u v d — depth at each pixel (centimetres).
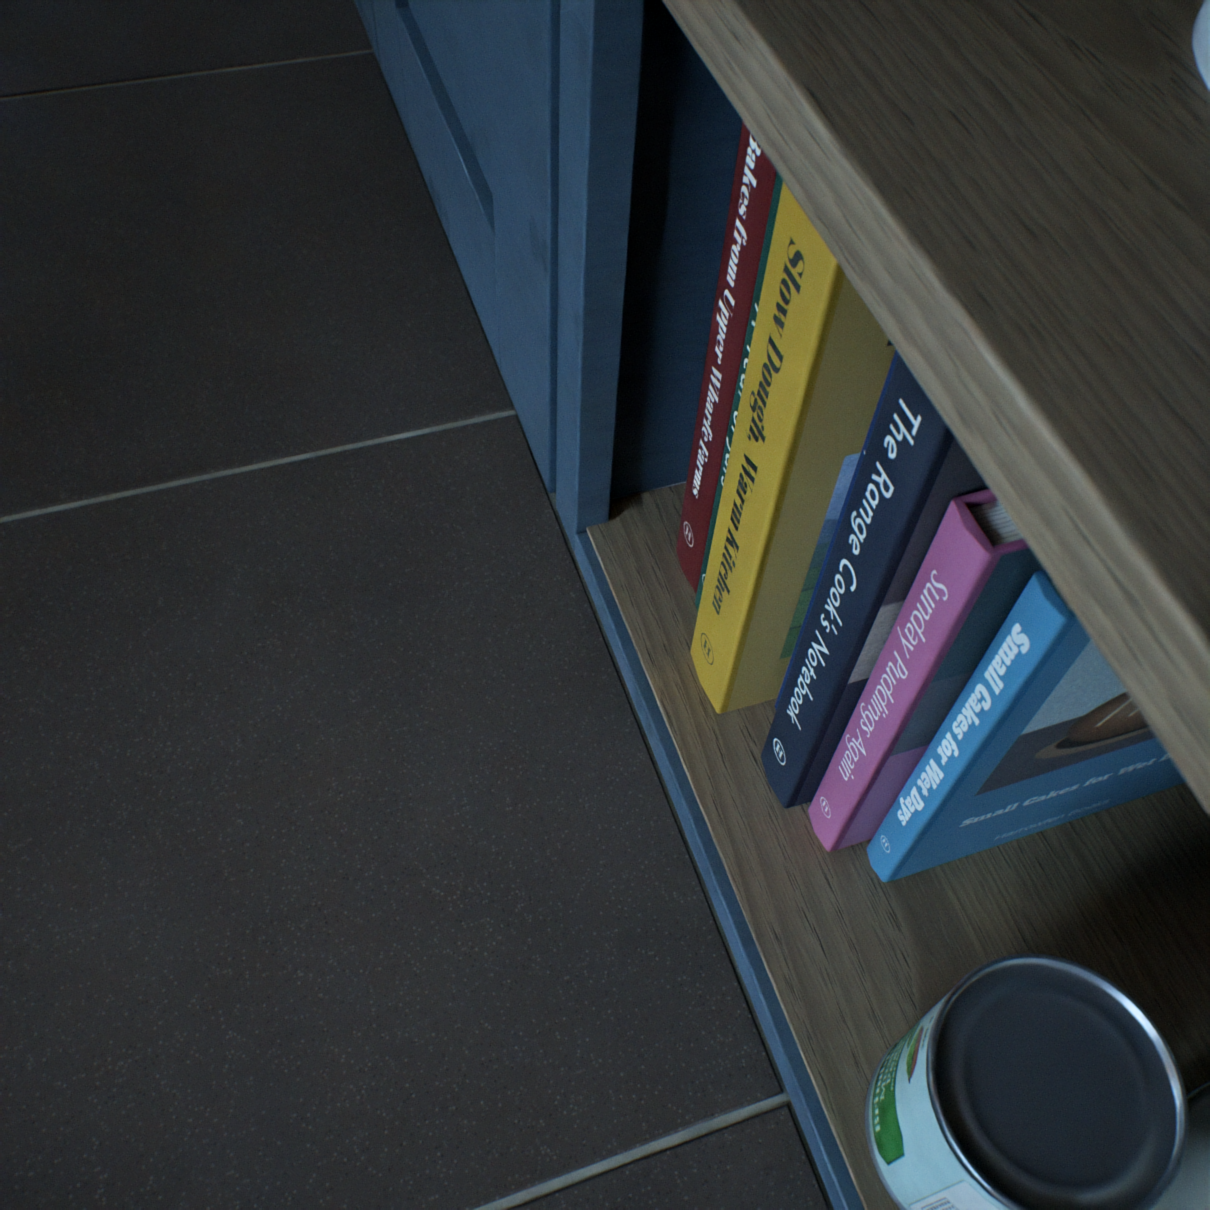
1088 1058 33.4
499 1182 49.2
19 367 74.8
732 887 44.2
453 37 54.7
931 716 36.4
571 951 55.0
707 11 26.8
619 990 54.1
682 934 55.8
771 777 46.1
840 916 43.5
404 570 67.3
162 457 71.2
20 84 92.7
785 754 43.9
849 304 30.0
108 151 88.4
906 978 42.3
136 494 69.4
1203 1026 42.0
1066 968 34.9
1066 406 18.7
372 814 58.5
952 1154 32.0
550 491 55.8
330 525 68.9
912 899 44.1
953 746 35.8
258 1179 48.7
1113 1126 32.4
